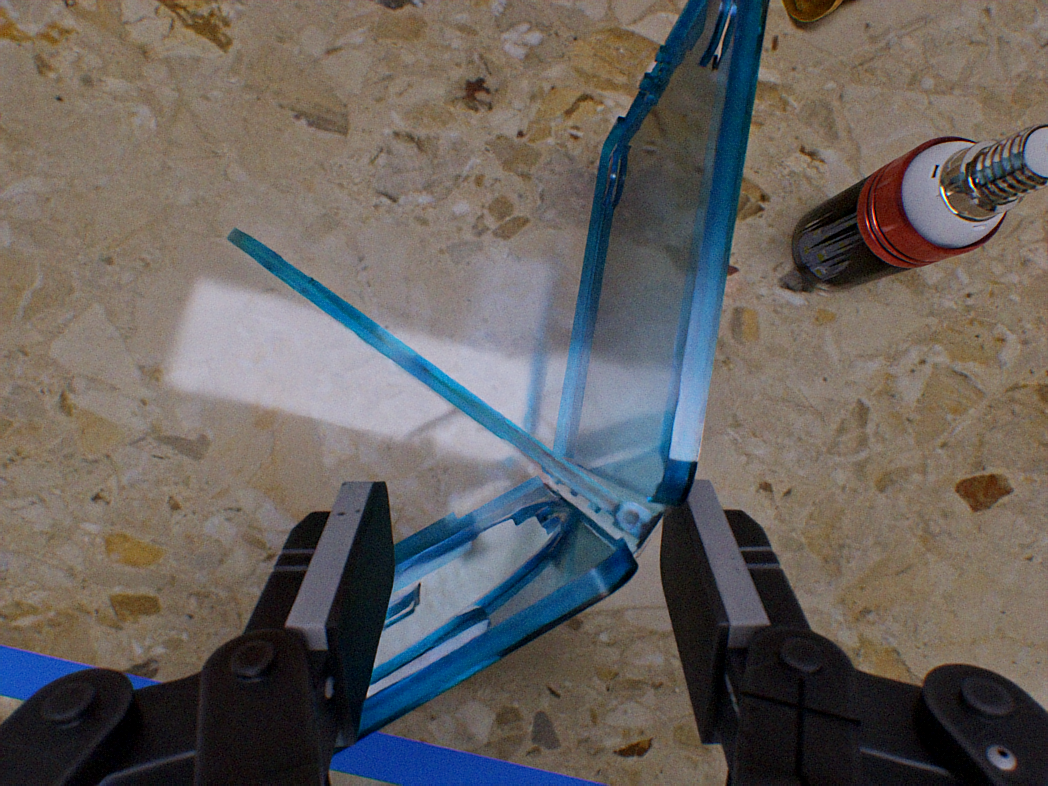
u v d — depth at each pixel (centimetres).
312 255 24.1
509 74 24.8
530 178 24.8
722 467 25.1
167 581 23.4
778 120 25.6
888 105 26.0
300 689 8.4
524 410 24.6
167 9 23.9
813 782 6.9
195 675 9.3
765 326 25.4
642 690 24.7
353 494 12.2
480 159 24.6
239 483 23.7
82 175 23.5
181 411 23.6
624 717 24.6
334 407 24.0
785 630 9.2
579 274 24.8
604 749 24.5
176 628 23.4
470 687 24.2
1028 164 16.1
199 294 23.7
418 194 24.4
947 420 25.9
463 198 24.6
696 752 24.8
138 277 23.6
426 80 24.5
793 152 25.6
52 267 23.4
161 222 23.7
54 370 23.3
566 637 24.5
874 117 25.9
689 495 12.1
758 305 25.4
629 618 24.7
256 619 10.1
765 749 7.7
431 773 24.0
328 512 12.4
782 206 25.5
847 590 25.4
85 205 23.5
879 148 25.9
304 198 24.1
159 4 23.8
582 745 24.5
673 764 24.7
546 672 24.4
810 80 25.7
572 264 24.8
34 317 23.3
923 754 8.2
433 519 24.2
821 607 25.3
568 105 24.9
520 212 24.7
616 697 24.6
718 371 25.2
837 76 25.8
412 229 24.4
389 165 24.4
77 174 23.5
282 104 24.1
